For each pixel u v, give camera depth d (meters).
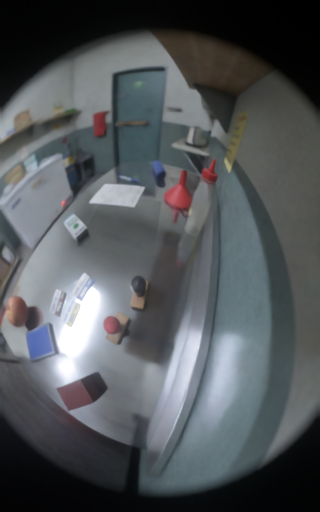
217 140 0.615
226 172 0.332
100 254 0.342
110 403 0.165
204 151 1.006
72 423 0.152
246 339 0.102
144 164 0.694
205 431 0.068
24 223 0.965
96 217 0.415
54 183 1.249
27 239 1.080
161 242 0.382
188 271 0.343
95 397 0.146
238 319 0.132
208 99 0.248
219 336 0.163
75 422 0.165
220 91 0.197
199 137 0.959
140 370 0.216
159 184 0.560
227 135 0.352
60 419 0.135
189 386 0.140
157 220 0.428
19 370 0.175
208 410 0.092
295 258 0.065
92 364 0.205
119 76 0.684
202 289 0.259
